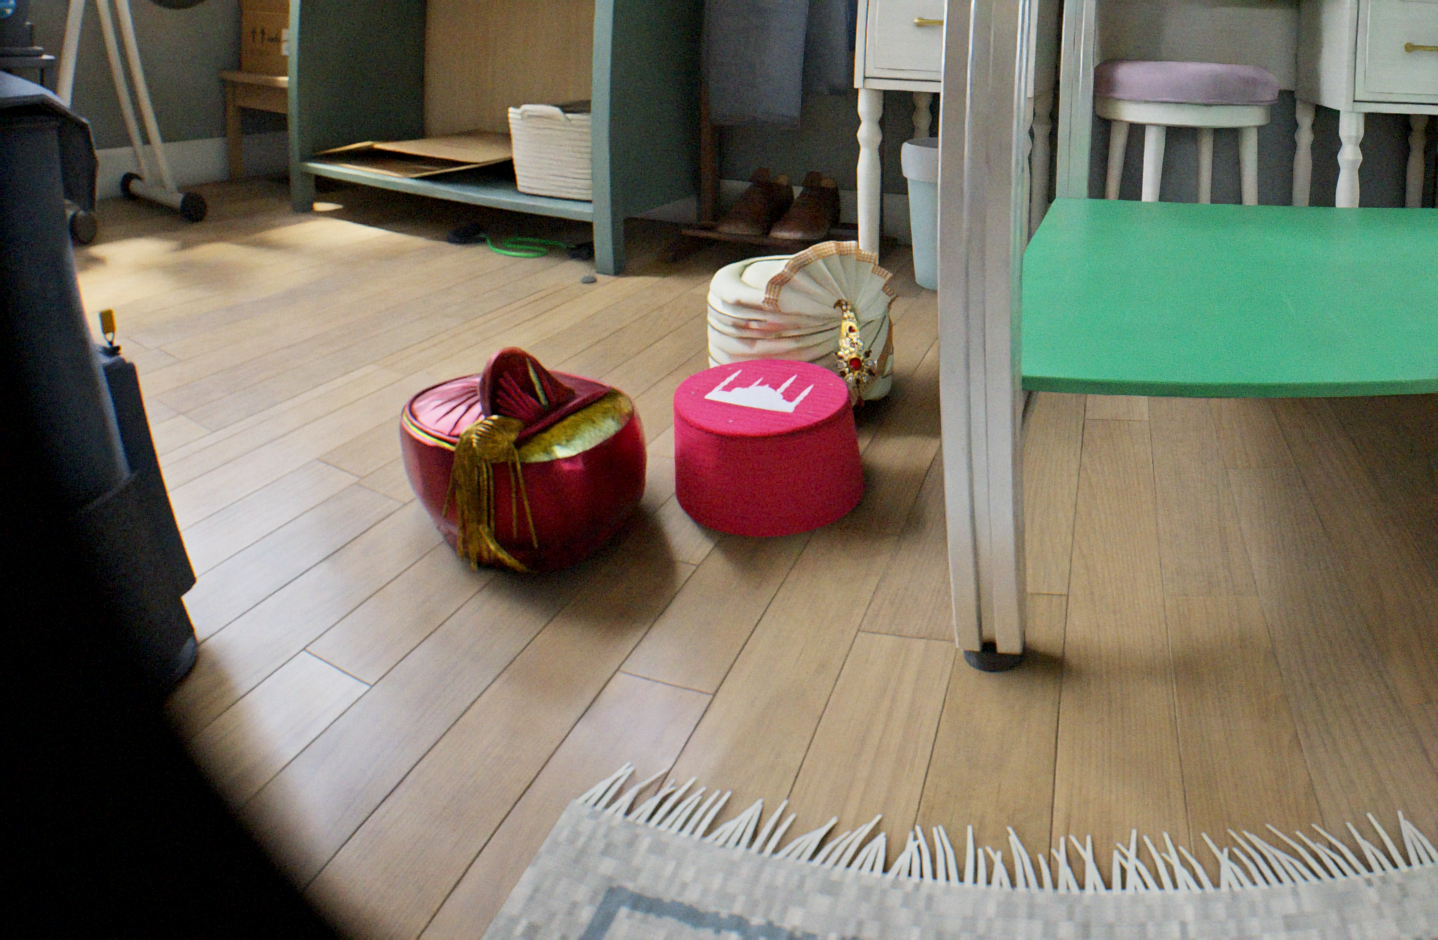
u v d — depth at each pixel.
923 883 0.308
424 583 0.412
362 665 0.297
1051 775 0.419
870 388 0.939
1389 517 0.798
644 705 0.391
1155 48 1.905
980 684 0.503
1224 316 0.749
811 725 0.423
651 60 1.475
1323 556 0.722
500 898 0.192
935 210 1.503
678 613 0.502
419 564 0.431
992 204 0.521
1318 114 1.988
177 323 0.574
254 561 0.320
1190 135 1.952
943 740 0.437
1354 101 1.538
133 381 0.233
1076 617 0.604
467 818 0.232
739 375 0.764
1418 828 0.379
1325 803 0.406
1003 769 0.419
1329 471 0.906
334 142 1.318
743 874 0.278
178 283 0.673
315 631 0.298
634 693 0.399
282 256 0.940
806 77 1.575
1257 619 0.618
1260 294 0.828
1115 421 1.019
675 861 0.270
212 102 1.209
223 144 1.240
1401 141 2.012
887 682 0.486
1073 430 0.982
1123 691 0.515
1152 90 1.477
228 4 1.262
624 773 0.324
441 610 0.393
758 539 0.637
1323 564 0.708
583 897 0.218
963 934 0.276
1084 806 0.394
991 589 0.531
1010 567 0.521
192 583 0.232
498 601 0.434
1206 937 0.293
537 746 0.314
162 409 0.407
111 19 0.854
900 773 0.397
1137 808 0.397
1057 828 0.372
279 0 1.296
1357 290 0.856
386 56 1.510
